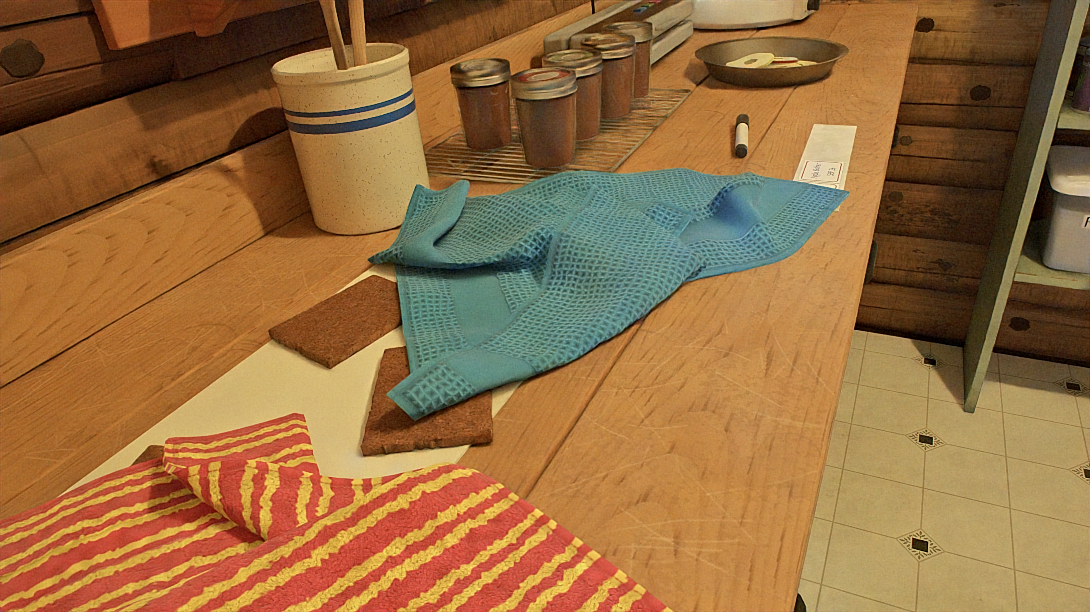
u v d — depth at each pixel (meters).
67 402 0.513
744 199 0.634
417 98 0.940
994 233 1.735
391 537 0.346
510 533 0.368
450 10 1.058
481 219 0.674
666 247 0.583
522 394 0.476
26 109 0.568
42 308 0.554
